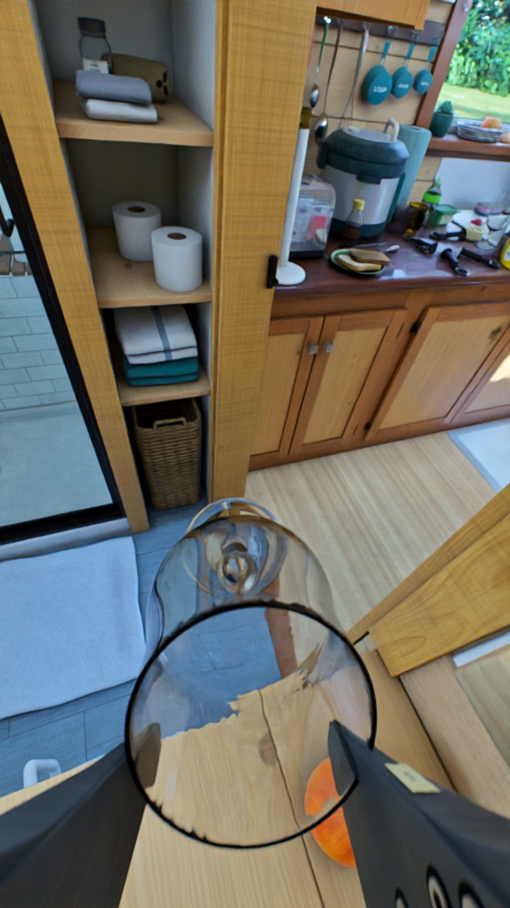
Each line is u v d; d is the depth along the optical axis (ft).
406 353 4.767
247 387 3.484
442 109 4.522
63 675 3.746
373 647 1.596
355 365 4.630
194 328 3.891
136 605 4.235
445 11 3.821
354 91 4.084
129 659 3.888
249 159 2.124
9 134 1.759
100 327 2.620
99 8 2.484
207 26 1.986
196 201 2.867
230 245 2.453
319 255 3.765
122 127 1.976
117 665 3.844
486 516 0.908
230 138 2.021
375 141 3.627
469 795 1.184
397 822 0.237
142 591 4.411
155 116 2.055
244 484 4.760
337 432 5.635
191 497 5.125
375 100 4.085
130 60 2.406
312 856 1.099
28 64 1.616
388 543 5.237
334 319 3.939
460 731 1.167
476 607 0.950
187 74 2.472
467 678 0.304
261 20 1.722
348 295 3.844
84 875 0.230
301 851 1.103
